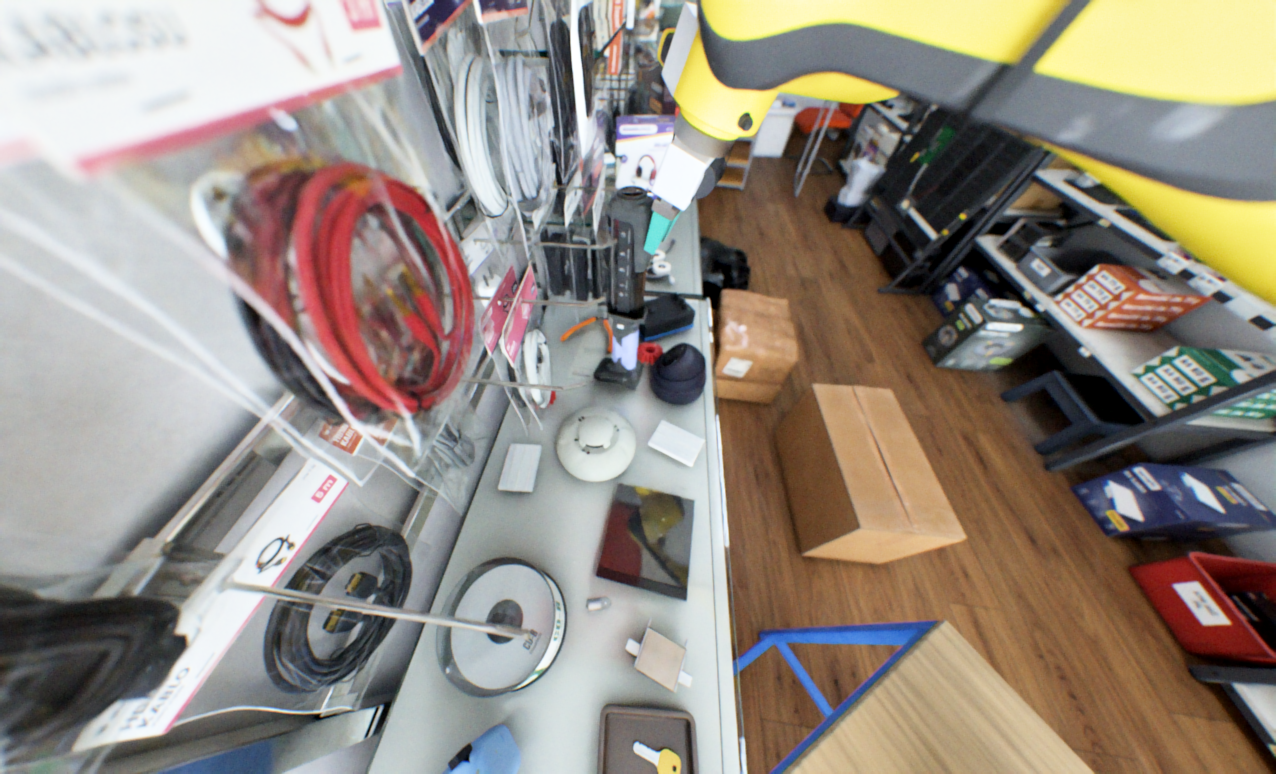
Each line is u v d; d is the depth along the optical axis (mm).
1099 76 100
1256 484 1279
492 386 649
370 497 368
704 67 257
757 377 1689
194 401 213
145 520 197
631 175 1090
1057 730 1062
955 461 1624
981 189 1904
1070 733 1058
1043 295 1694
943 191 2125
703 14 168
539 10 690
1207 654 1143
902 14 122
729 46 166
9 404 151
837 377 1951
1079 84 103
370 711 360
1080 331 1533
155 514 201
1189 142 95
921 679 505
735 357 1610
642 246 417
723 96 263
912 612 1255
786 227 3019
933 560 1361
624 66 1203
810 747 470
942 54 119
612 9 706
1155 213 120
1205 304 1437
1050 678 1138
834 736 469
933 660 518
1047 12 101
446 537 536
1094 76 101
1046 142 117
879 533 1059
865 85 197
